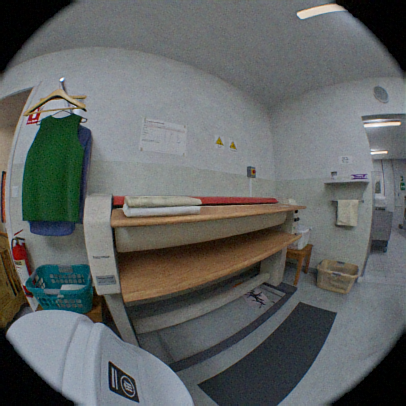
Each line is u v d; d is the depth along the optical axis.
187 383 0.359
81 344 0.108
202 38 0.836
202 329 0.864
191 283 0.518
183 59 1.146
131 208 0.409
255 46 0.874
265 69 1.210
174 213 0.481
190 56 1.103
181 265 0.681
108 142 0.905
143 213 0.421
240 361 0.519
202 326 0.899
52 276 0.618
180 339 0.745
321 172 1.475
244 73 1.354
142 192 1.073
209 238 0.814
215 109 1.454
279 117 1.917
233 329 0.847
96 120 0.828
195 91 1.307
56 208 0.531
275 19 0.434
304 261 1.646
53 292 0.363
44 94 0.469
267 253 0.800
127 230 0.552
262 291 1.348
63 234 0.607
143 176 1.074
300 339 0.571
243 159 1.686
